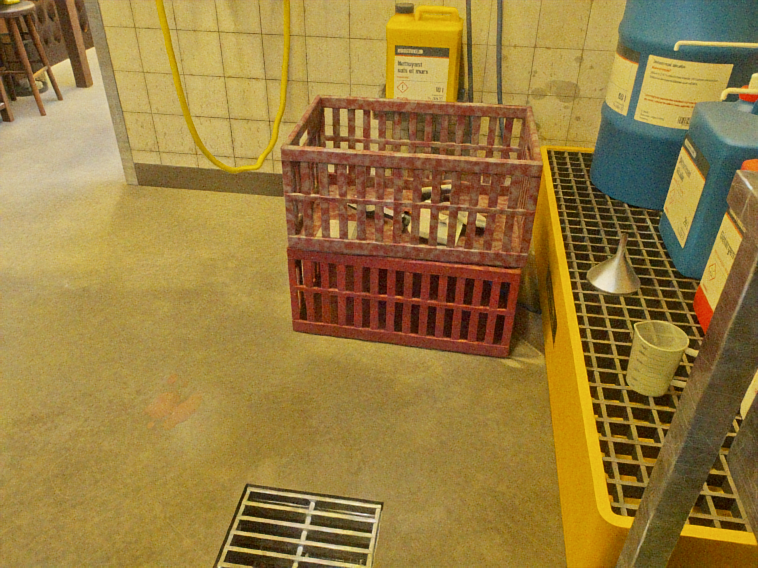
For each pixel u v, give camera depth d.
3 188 2.526
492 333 1.660
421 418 1.517
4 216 2.333
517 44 2.049
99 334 1.767
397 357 1.701
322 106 1.785
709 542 0.925
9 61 3.285
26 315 1.835
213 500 1.317
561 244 1.617
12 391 1.576
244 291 1.950
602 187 1.867
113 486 1.343
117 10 2.183
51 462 1.394
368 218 1.746
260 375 1.636
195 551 1.220
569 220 1.738
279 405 1.547
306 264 1.647
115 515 1.284
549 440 1.465
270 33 2.148
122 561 1.201
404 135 2.278
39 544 1.228
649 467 1.032
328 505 1.331
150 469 1.381
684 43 1.424
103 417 1.508
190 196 2.488
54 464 1.389
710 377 0.601
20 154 2.814
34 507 1.298
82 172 2.662
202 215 2.358
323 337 1.768
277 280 2.003
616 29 1.981
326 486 1.350
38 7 3.816
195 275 2.021
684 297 1.460
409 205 1.496
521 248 1.522
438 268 1.577
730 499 0.982
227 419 1.507
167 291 1.945
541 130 2.194
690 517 0.953
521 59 2.073
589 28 1.991
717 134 1.351
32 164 2.724
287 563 1.224
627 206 1.806
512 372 1.657
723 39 1.510
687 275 1.493
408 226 1.626
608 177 1.834
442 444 1.451
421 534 1.257
